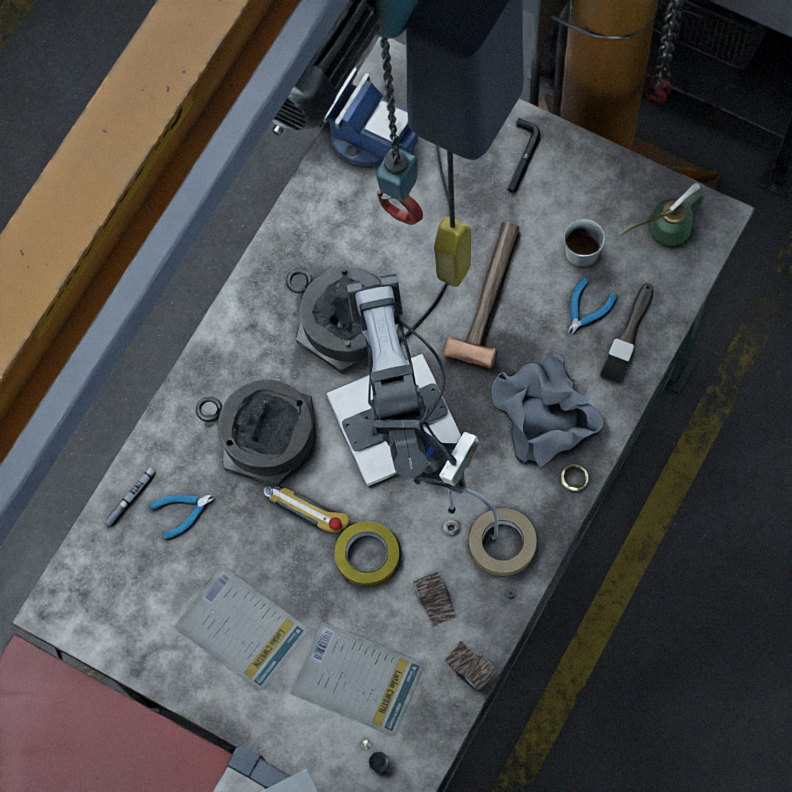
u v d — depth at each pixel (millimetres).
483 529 3569
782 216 4729
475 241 3784
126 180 1790
